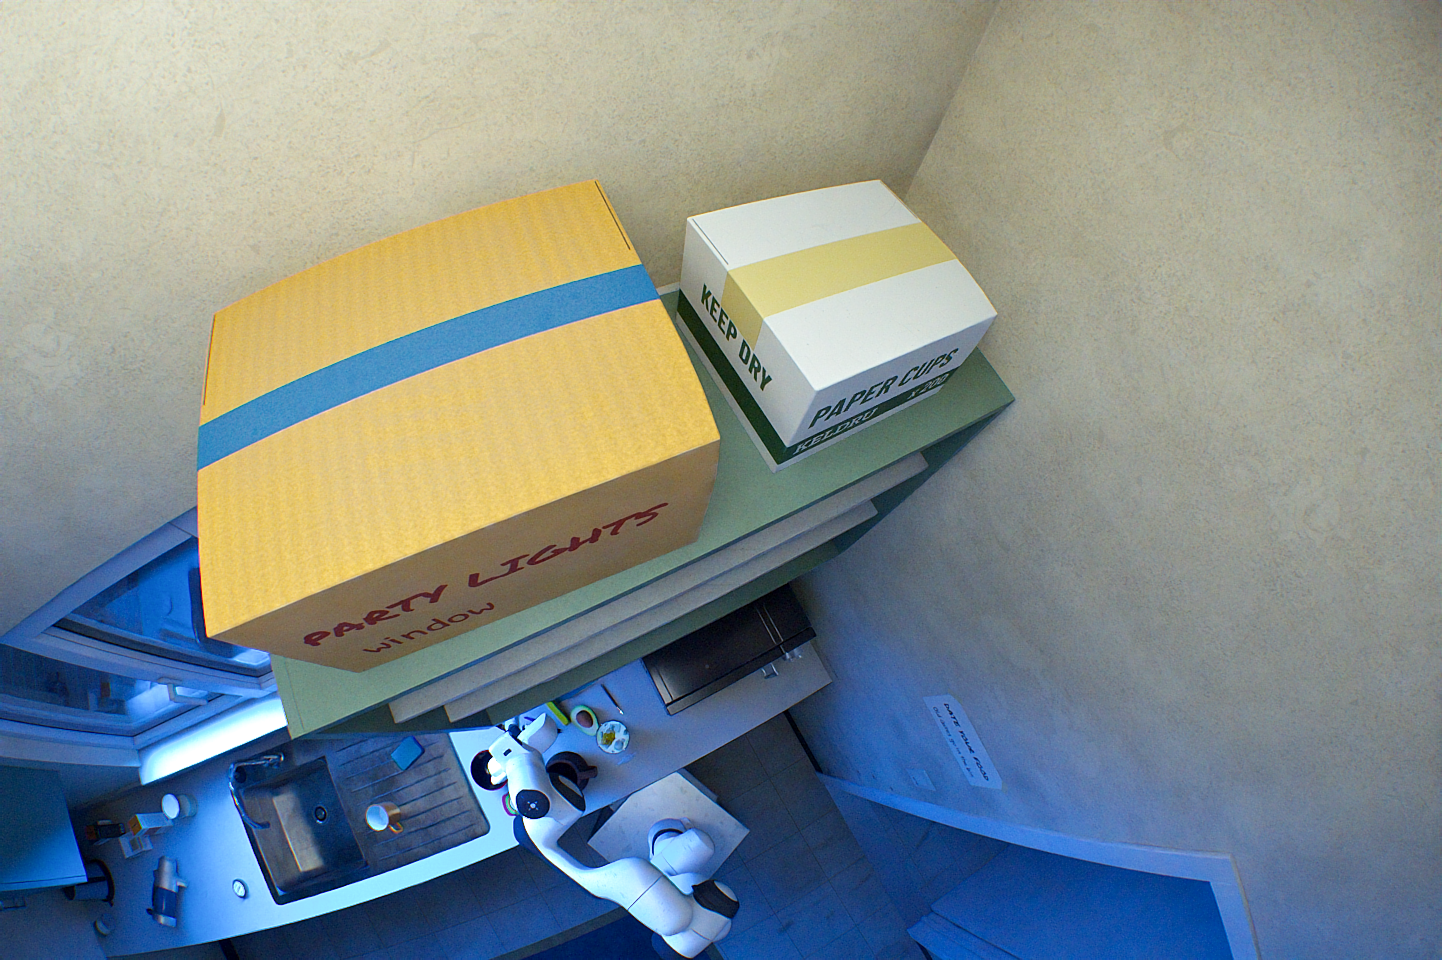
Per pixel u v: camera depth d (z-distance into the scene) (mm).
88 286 190
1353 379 255
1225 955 781
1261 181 269
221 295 292
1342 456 283
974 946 1660
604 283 339
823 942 2002
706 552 486
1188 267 372
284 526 239
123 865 817
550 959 1781
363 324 298
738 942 1958
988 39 431
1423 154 122
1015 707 865
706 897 911
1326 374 279
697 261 471
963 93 500
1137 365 467
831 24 371
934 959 1896
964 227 601
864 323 430
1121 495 543
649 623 858
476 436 282
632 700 1537
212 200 230
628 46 323
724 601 1137
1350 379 258
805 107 455
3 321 135
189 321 285
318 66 211
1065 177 447
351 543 245
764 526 511
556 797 941
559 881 1957
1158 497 495
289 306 294
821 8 352
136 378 277
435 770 1334
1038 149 458
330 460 259
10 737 403
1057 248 498
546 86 322
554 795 940
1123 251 428
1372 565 267
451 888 1837
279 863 1112
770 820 2228
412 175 326
